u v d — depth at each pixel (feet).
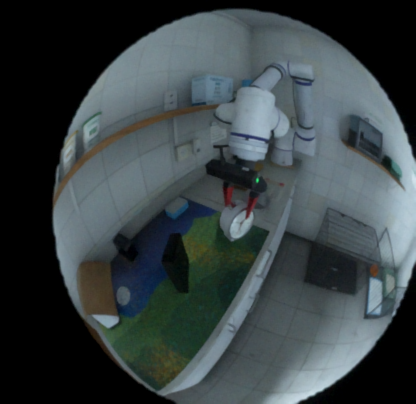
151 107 1.662
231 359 2.683
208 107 1.788
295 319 3.558
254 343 3.091
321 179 4.550
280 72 1.756
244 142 1.079
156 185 2.372
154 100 1.640
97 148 0.672
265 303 4.089
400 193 2.416
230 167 1.101
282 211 2.530
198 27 1.069
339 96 2.675
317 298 3.986
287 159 3.840
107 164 1.339
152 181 2.263
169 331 1.070
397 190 2.527
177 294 1.425
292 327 3.364
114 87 0.799
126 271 1.509
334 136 3.564
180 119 2.327
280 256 5.438
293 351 2.708
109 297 0.806
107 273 1.034
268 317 3.721
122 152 1.529
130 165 1.748
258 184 1.223
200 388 1.667
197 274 1.647
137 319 1.060
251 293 2.642
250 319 3.701
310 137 2.999
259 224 2.294
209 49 1.870
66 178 0.363
